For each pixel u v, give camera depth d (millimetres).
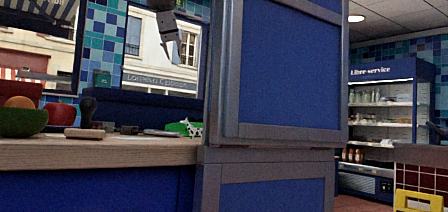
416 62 4239
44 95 2793
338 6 807
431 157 2155
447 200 2058
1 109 476
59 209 499
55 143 473
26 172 475
